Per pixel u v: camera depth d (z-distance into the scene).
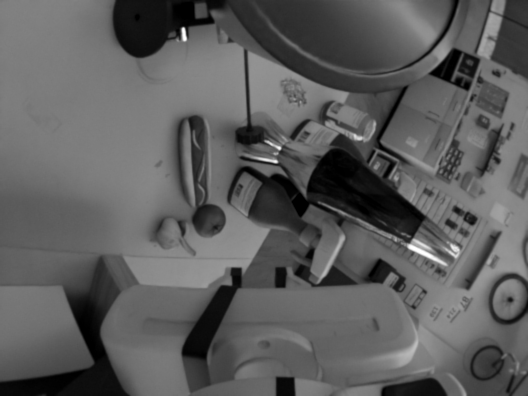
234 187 0.495
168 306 0.165
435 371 2.908
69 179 0.278
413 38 0.060
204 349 0.119
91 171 0.296
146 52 0.215
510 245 2.668
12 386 0.165
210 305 0.161
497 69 2.845
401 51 0.062
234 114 0.421
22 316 0.239
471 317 2.809
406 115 3.212
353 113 0.539
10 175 0.216
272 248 2.854
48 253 0.294
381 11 0.054
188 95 0.344
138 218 0.387
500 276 2.687
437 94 3.006
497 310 2.626
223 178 0.480
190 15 0.233
